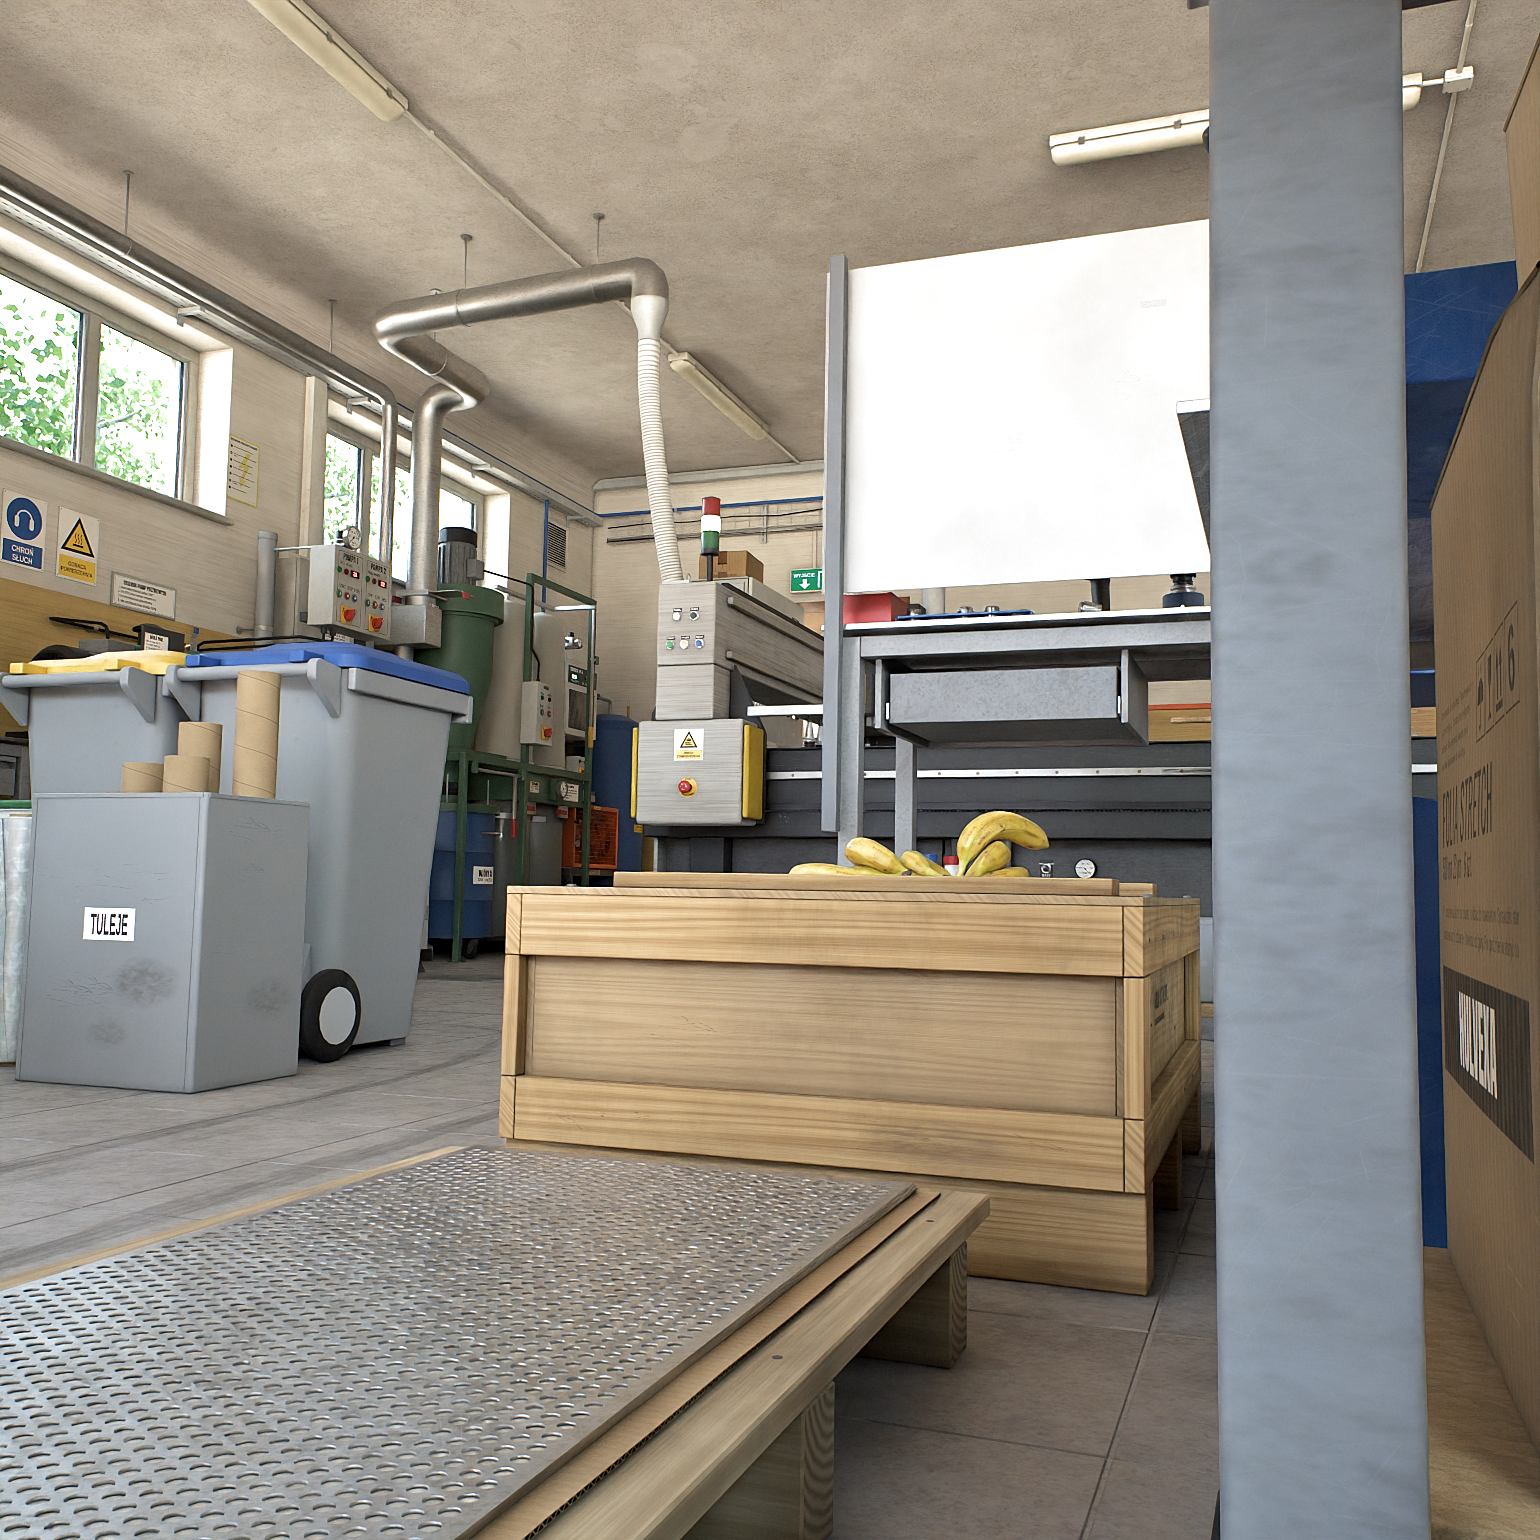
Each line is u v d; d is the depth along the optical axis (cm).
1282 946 30.3
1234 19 32.4
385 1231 109.8
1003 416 266.2
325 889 315.6
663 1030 159.4
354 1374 78.1
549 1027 164.2
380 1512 60.9
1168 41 479.8
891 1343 118.6
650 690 980.0
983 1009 147.4
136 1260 100.2
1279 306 31.5
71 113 538.8
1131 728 269.9
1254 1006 30.4
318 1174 190.5
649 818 451.1
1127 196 584.8
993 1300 136.9
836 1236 110.1
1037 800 431.8
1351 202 31.2
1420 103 515.2
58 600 569.1
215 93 522.5
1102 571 257.5
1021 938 144.7
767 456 940.2
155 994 264.6
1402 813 29.8
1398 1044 29.4
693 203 596.7
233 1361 79.5
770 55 491.0
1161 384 256.8
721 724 445.4
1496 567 40.5
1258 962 30.5
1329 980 30.0
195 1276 96.3
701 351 759.4
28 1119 231.0
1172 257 258.1
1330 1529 29.1
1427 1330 46.2
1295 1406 29.5
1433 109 519.0
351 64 491.0
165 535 623.1
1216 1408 109.5
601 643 996.0
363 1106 248.9
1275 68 31.9
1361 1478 29.0
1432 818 72.0
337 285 685.7
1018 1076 145.6
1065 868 436.9
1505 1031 39.0
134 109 534.8
